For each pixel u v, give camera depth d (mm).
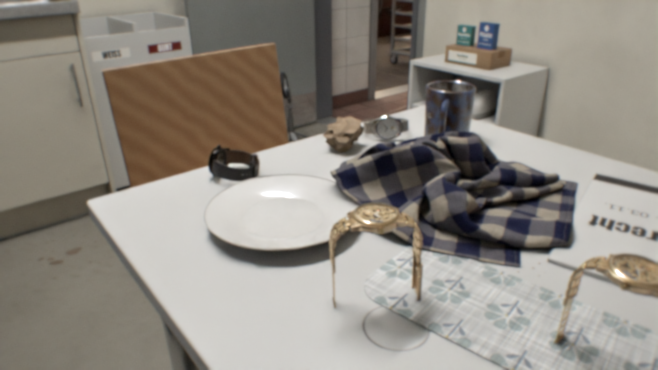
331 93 3289
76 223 2038
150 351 1367
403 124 836
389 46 5938
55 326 1460
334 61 3378
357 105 3602
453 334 406
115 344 1392
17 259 1793
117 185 2250
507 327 413
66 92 1833
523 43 1951
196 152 1044
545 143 821
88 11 2295
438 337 406
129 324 1469
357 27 3407
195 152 1043
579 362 375
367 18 3437
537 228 532
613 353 382
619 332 404
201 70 1015
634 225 557
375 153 669
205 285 475
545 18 1850
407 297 452
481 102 1873
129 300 1574
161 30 2140
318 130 3094
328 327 419
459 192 540
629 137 1731
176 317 432
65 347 1380
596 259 357
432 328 413
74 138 1908
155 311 1524
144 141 961
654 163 1688
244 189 634
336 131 778
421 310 435
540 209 605
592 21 1718
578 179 688
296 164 748
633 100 1685
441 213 546
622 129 1742
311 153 789
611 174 703
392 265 499
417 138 755
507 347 391
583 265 357
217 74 1042
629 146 1739
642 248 512
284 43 2854
